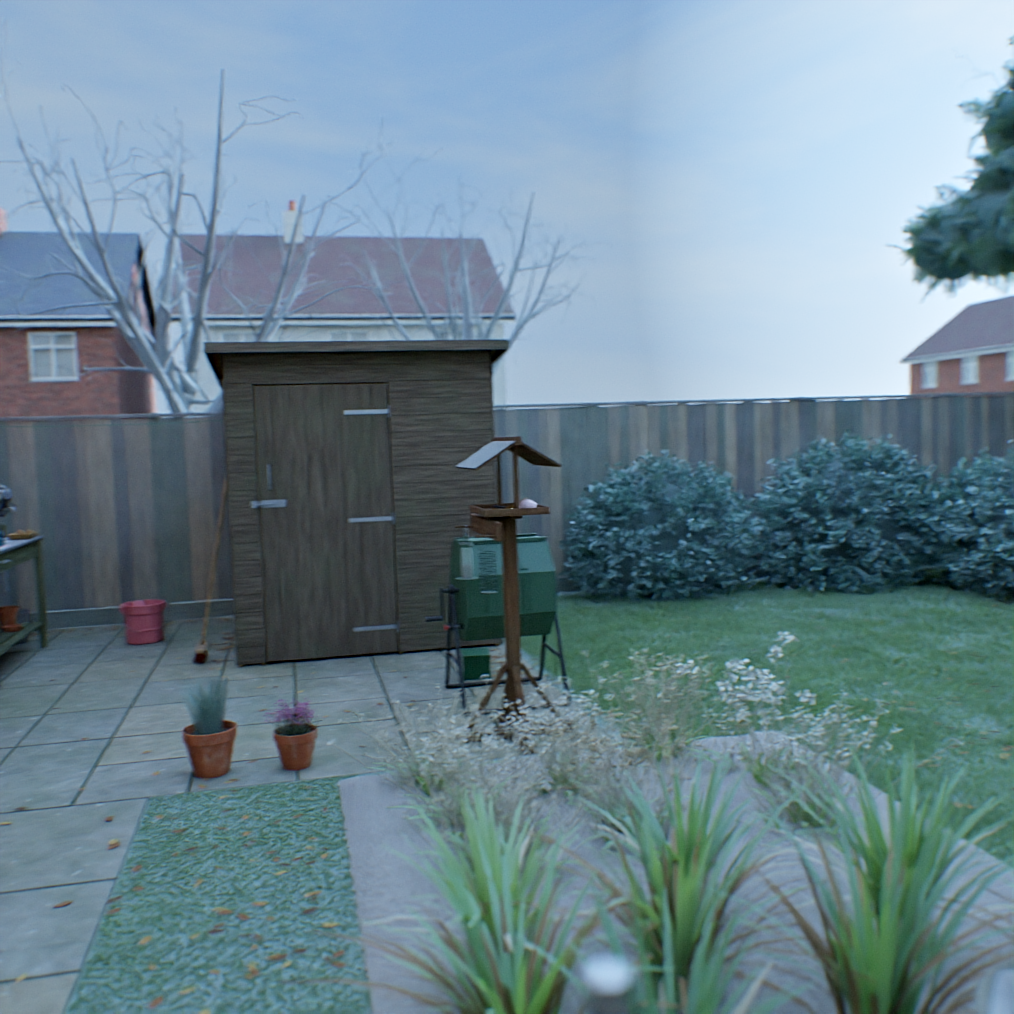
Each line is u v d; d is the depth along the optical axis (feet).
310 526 21.272
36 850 11.721
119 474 26.661
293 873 10.834
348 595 21.549
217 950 9.223
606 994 2.830
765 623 23.434
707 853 7.863
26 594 26.296
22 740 16.321
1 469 26.004
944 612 24.311
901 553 28.203
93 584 26.700
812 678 18.253
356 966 8.879
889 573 28.490
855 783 12.627
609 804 11.553
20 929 9.782
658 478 27.311
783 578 29.178
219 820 12.476
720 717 15.862
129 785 13.900
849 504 27.519
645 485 27.377
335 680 19.684
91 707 18.216
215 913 9.983
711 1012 6.270
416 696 18.228
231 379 20.720
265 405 20.910
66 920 9.938
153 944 9.398
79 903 10.304
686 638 22.095
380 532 21.630
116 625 26.710
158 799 13.281
